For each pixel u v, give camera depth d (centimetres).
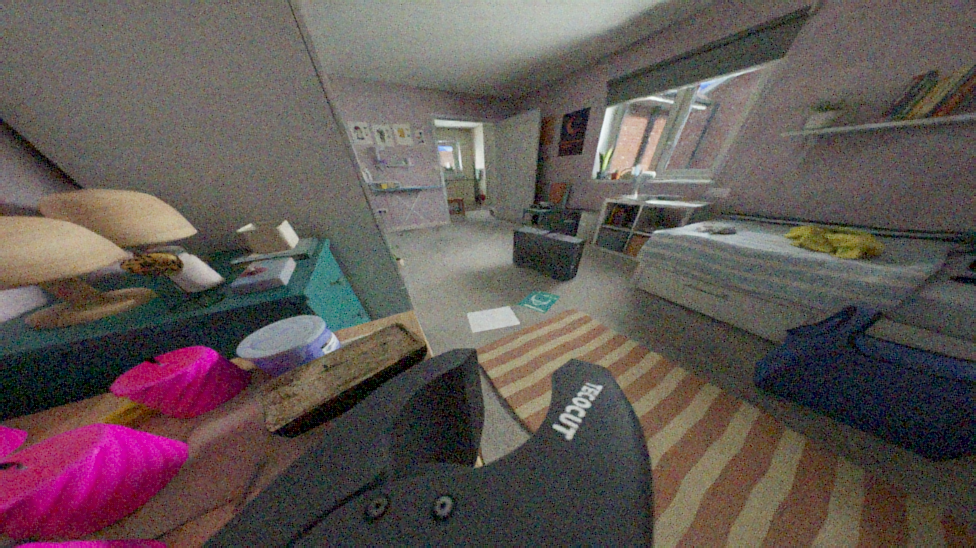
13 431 24.6
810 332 83.5
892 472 65.5
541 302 154.3
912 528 55.1
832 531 55.0
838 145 129.7
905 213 120.2
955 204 109.3
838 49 120.3
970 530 54.3
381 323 43.0
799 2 124.9
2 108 40.4
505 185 377.4
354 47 189.6
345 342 38.1
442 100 295.7
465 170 612.2
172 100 47.9
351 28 165.1
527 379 97.3
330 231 75.5
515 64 227.1
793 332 81.1
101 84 43.4
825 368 75.8
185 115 49.7
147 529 18.2
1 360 26.8
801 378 80.9
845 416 77.0
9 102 40.4
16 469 16.4
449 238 313.6
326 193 69.2
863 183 127.3
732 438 74.3
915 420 66.8
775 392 88.1
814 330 82.5
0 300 34.4
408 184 333.0
